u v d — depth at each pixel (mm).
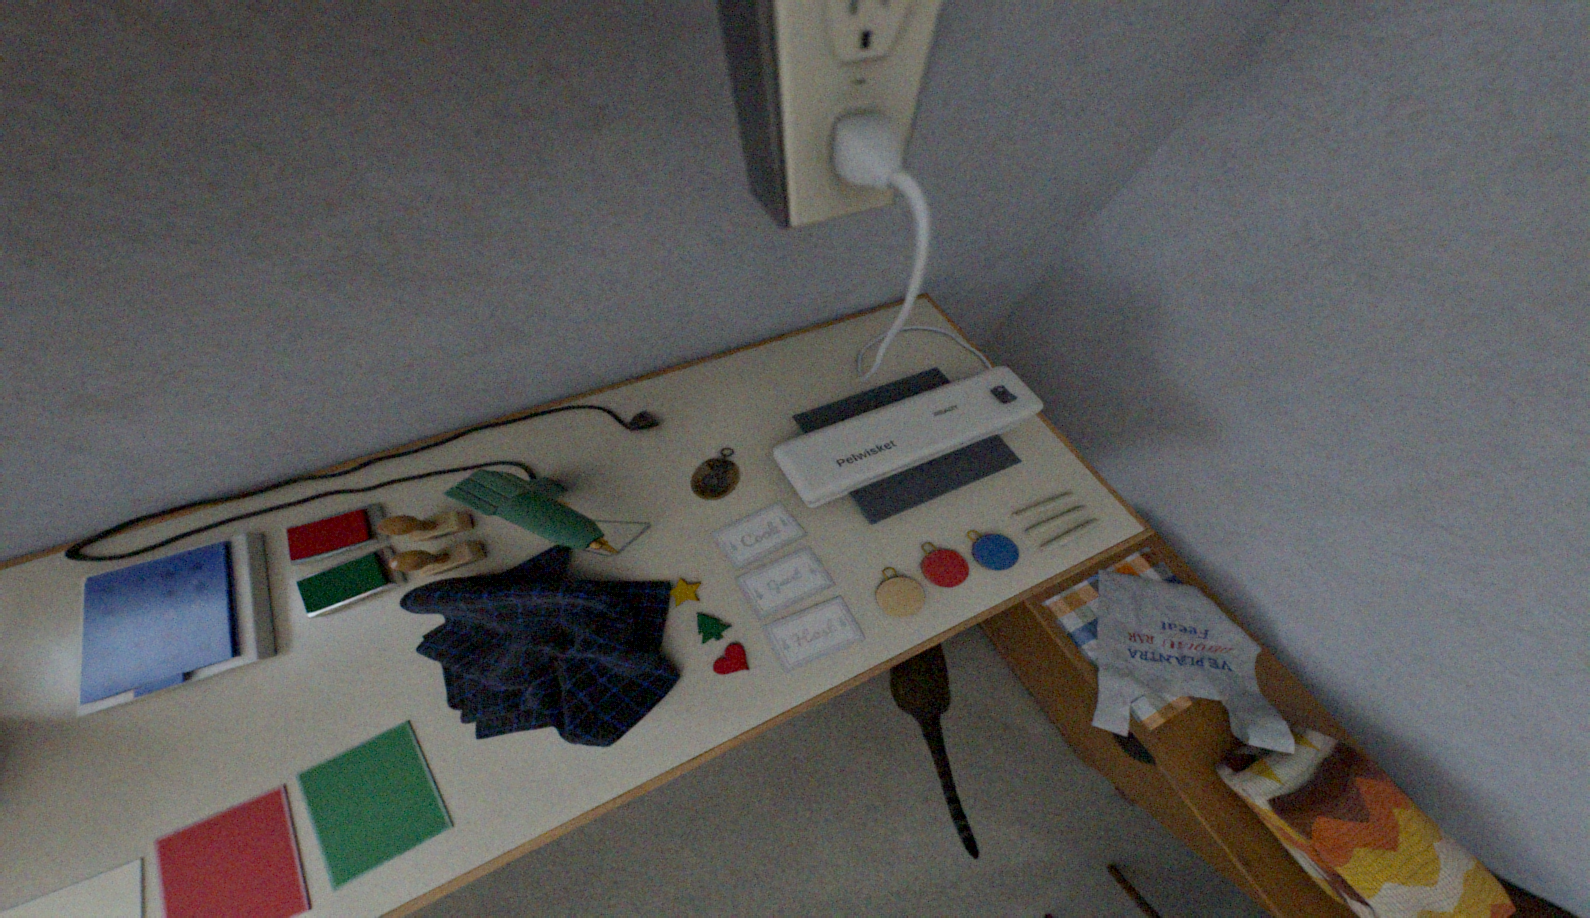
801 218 174
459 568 366
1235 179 404
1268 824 555
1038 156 378
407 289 262
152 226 186
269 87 161
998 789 949
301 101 167
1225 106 382
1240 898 907
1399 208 332
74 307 203
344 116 176
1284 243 401
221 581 333
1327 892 536
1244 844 558
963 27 242
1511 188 288
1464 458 381
